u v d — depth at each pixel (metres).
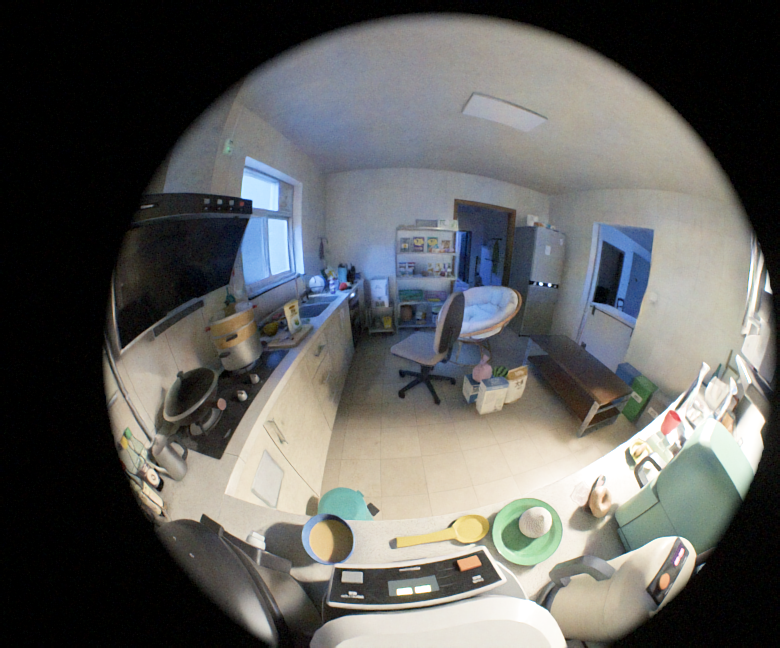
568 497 0.375
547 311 3.086
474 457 1.378
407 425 1.627
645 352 1.575
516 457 1.364
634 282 4.625
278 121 0.506
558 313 3.165
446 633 0.061
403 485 1.155
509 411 1.808
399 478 1.199
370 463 1.276
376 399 1.873
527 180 2.274
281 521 0.270
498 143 1.354
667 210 0.841
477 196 2.642
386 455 1.353
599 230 2.062
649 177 0.745
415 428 1.605
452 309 1.488
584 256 2.367
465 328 2.145
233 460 0.353
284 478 0.619
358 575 0.132
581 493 0.376
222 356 0.565
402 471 1.250
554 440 1.480
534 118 0.755
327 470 1.161
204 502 0.187
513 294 2.244
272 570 0.119
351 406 1.758
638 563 0.064
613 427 1.519
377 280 2.733
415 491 1.124
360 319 2.843
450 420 1.703
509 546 0.286
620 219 1.550
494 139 1.284
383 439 1.479
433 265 2.985
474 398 1.880
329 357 1.488
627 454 0.448
